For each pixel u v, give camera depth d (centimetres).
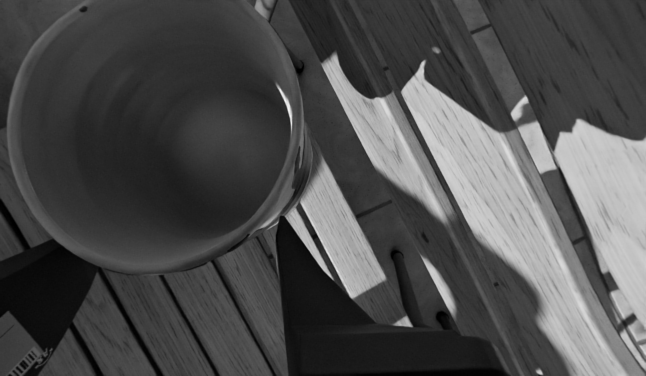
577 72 14.3
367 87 27.4
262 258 44.4
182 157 18.0
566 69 14.6
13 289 9.0
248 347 44.2
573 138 15.7
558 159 16.8
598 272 97.5
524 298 23.3
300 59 89.2
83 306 42.1
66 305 10.6
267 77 13.6
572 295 19.7
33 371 9.8
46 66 10.4
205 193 18.1
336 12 26.4
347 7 26.5
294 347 6.5
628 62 12.8
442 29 19.0
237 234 9.3
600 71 13.6
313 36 30.7
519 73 16.5
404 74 23.2
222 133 18.5
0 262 9.5
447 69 20.0
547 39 14.7
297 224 44.9
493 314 27.5
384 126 27.8
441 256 29.7
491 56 94.5
